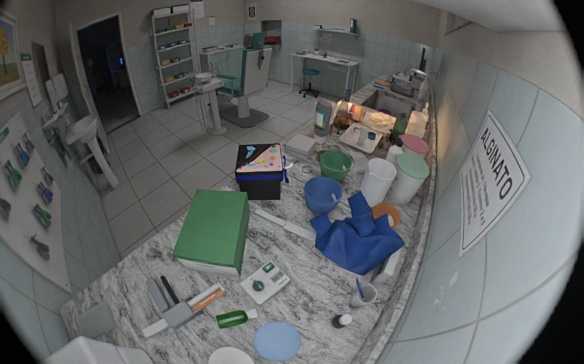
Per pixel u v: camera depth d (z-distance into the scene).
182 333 0.276
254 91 2.641
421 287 0.253
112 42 5.020
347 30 2.839
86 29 3.801
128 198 1.668
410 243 0.436
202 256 0.359
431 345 0.107
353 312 0.325
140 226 1.428
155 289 0.328
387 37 2.469
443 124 0.680
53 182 0.600
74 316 0.194
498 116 0.191
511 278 0.059
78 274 0.437
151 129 2.799
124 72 4.825
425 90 1.286
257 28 3.978
